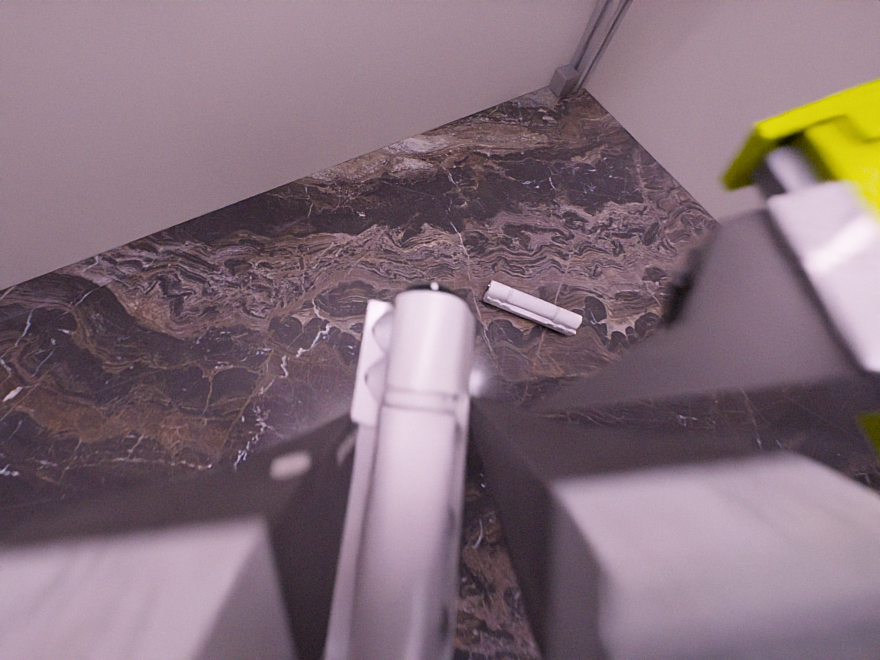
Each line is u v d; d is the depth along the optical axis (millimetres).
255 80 339
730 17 431
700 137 523
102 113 293
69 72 260
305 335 402
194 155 368
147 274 403
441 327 82
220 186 419
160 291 398
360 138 481
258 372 380
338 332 409
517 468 55
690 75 495
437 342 81
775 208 62
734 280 64
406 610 66
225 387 370
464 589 333
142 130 321
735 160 85
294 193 471
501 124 577
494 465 72
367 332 91
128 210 379
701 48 470
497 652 319
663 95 537
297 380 383
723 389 62
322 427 79
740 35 431
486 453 80
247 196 455
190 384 366
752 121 462
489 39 462
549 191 537
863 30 353
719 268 66
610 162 579
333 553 61
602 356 445
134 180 355
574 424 407
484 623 326
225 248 428
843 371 54
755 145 77
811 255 58
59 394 346
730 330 63
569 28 532
